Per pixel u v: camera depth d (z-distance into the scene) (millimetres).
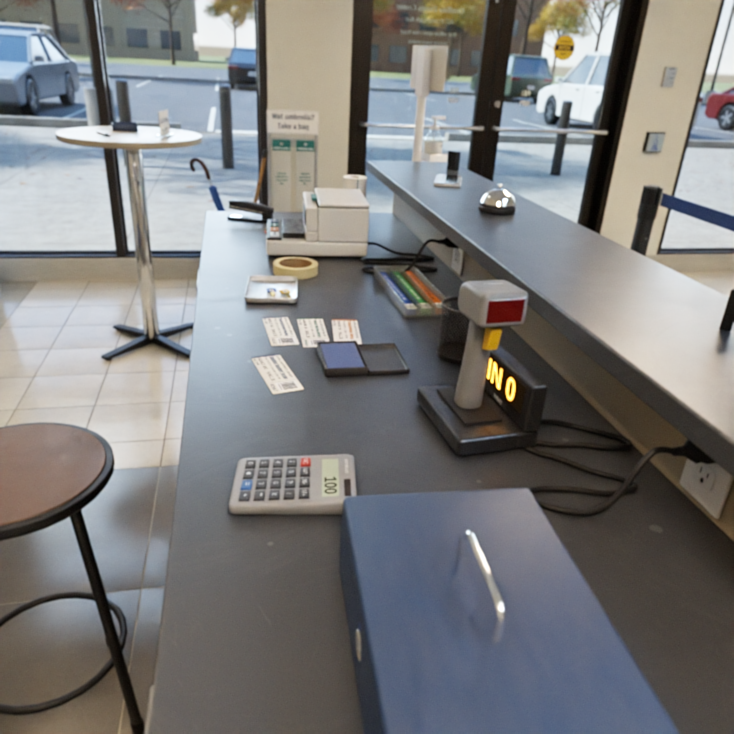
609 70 4324
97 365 3073
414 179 1832
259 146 4097
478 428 874
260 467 792
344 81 3951
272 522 723
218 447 854
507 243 1228
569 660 464
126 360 3137
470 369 884
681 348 800
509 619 495
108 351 3218
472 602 509
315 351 1146
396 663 454
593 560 695
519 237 1276
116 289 4033
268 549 684
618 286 1017
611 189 4612
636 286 1022
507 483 814
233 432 889
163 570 1895
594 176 4623
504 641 476
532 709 427
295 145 3849
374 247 1797
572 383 1069
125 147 2638
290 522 725
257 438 879
